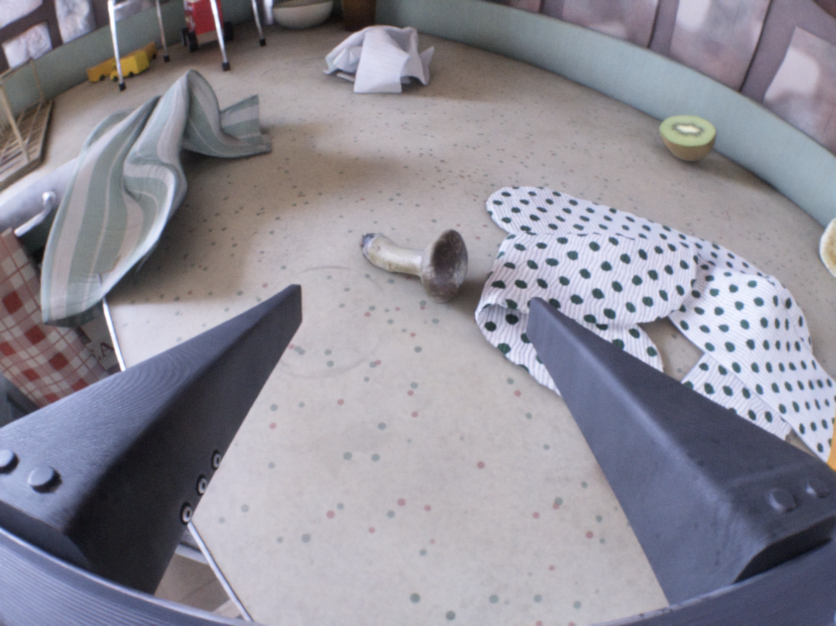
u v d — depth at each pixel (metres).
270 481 0.145
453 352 0.188
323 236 0.239
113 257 0.225
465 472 0.152
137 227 0.240
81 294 0.204
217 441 0.069
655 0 0.339
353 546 0.131
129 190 0.241
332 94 0.398
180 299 0.203
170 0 0.644
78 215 0.216
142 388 0.058
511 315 0.198
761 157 0.338
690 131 0.321
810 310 0.219
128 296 0.203
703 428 0.056
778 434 0.153
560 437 0.162
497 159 0.308
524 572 0.126
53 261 0.199
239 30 0.729
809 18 0.210
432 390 0.175
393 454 0.156
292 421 0.162
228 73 0.480
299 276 0.217
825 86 0.237
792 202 0.330
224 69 0.486
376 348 0.188
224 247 0.231
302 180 0.280
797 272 0.246
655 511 0.054
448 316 0.202
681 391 0.070
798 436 0.155
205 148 0.280
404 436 0.161
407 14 0.618
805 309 0.219
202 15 0.562
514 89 0.429
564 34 0.446
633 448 0.065
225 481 0.143
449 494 0.146
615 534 0.134
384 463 0.153
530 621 0.114
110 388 0.056
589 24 0.424
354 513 0.139
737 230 0.274
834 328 0.208
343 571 0.125
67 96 0.549
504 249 0.221
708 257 0.241
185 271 0.217
